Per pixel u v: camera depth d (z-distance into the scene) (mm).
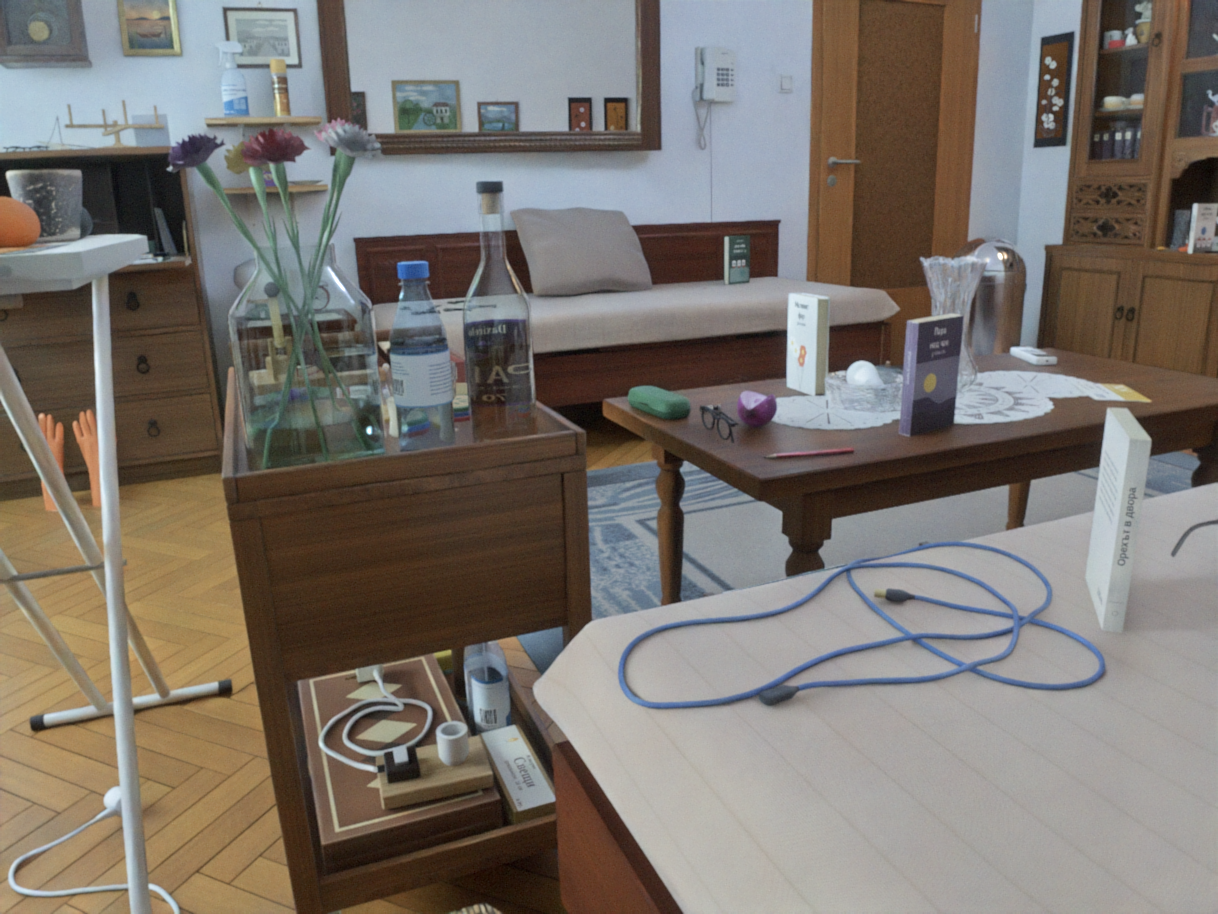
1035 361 2021
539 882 1162
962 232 4501
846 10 3945
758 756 589
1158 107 3486
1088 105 3788
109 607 1115
